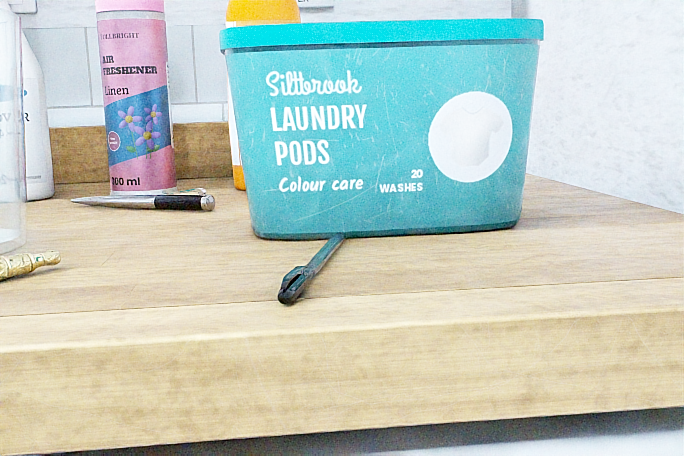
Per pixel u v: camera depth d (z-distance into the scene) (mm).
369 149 448
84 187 810
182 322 296
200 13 860
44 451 281
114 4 677
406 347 288
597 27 672
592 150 693
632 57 612
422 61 440
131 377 280
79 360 277
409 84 442
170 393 282
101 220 570
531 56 456
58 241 487
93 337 281
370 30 433
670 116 560
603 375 298
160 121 703
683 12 537
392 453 320
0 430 278
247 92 444
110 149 705
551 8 773
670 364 300
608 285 331
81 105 856
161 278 373
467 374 292
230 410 285
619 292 319
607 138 663
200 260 412
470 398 294
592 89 687
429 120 448
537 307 300
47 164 708
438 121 448
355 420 290
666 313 296
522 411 297
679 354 300
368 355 287
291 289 314
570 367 296
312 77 436
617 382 299
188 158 862
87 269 399
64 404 279
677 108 550
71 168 852
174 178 724
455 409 294
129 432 282
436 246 429
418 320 289
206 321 297
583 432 333
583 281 339
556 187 675
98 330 290
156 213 598
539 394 296
